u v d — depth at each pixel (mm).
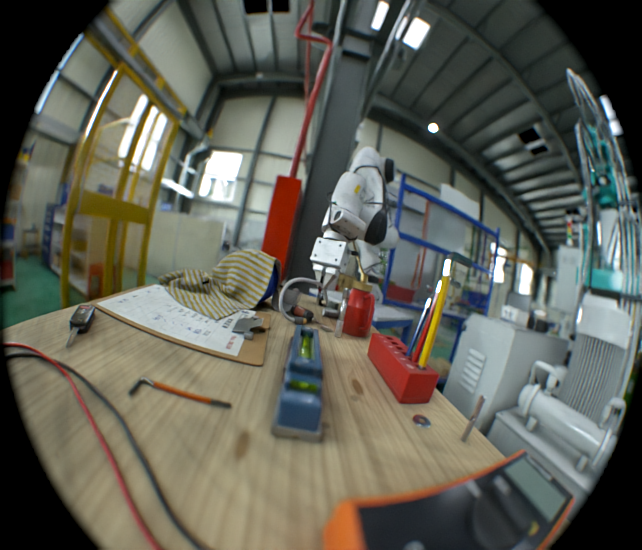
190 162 7357
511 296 5319
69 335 97
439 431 172
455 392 685
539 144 4001
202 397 147
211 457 99
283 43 5047
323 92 3713
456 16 2051
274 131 8018
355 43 2076
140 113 1050
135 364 142
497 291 6032
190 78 4807
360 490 103
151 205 1721
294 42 5024
